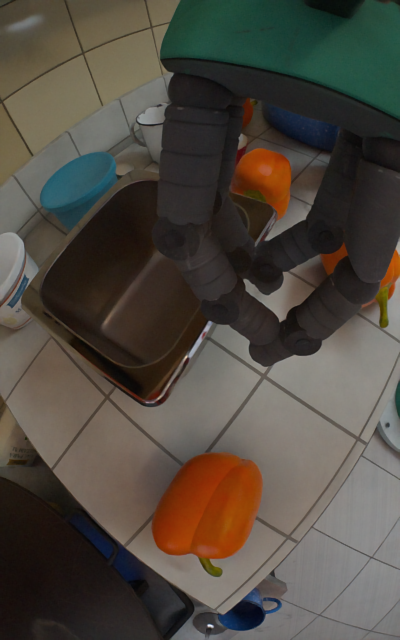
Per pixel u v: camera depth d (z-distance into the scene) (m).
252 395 0.251
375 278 0.085
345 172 0.095
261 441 0.233
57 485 0.452
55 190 0.300
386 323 0.221
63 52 0.242
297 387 0.250
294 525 0.196
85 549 0.282
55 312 0.210
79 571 0.264
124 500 0.219
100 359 0.172
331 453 0.220
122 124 0.406
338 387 0.245
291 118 0.371
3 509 0.305
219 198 0.117
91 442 0.245
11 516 0.300
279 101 0.058
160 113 0.379
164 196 0.084
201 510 0.152
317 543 0.797
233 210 0.126
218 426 0.243
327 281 0.101
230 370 0.263
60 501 0.437
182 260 0.100
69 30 0.217
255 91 0.057
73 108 0.332
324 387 0.246
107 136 0.399
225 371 0.263
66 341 0.180
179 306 0.294
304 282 0.293
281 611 0.666
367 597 0.626
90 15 0.217
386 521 0.783
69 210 0.293
